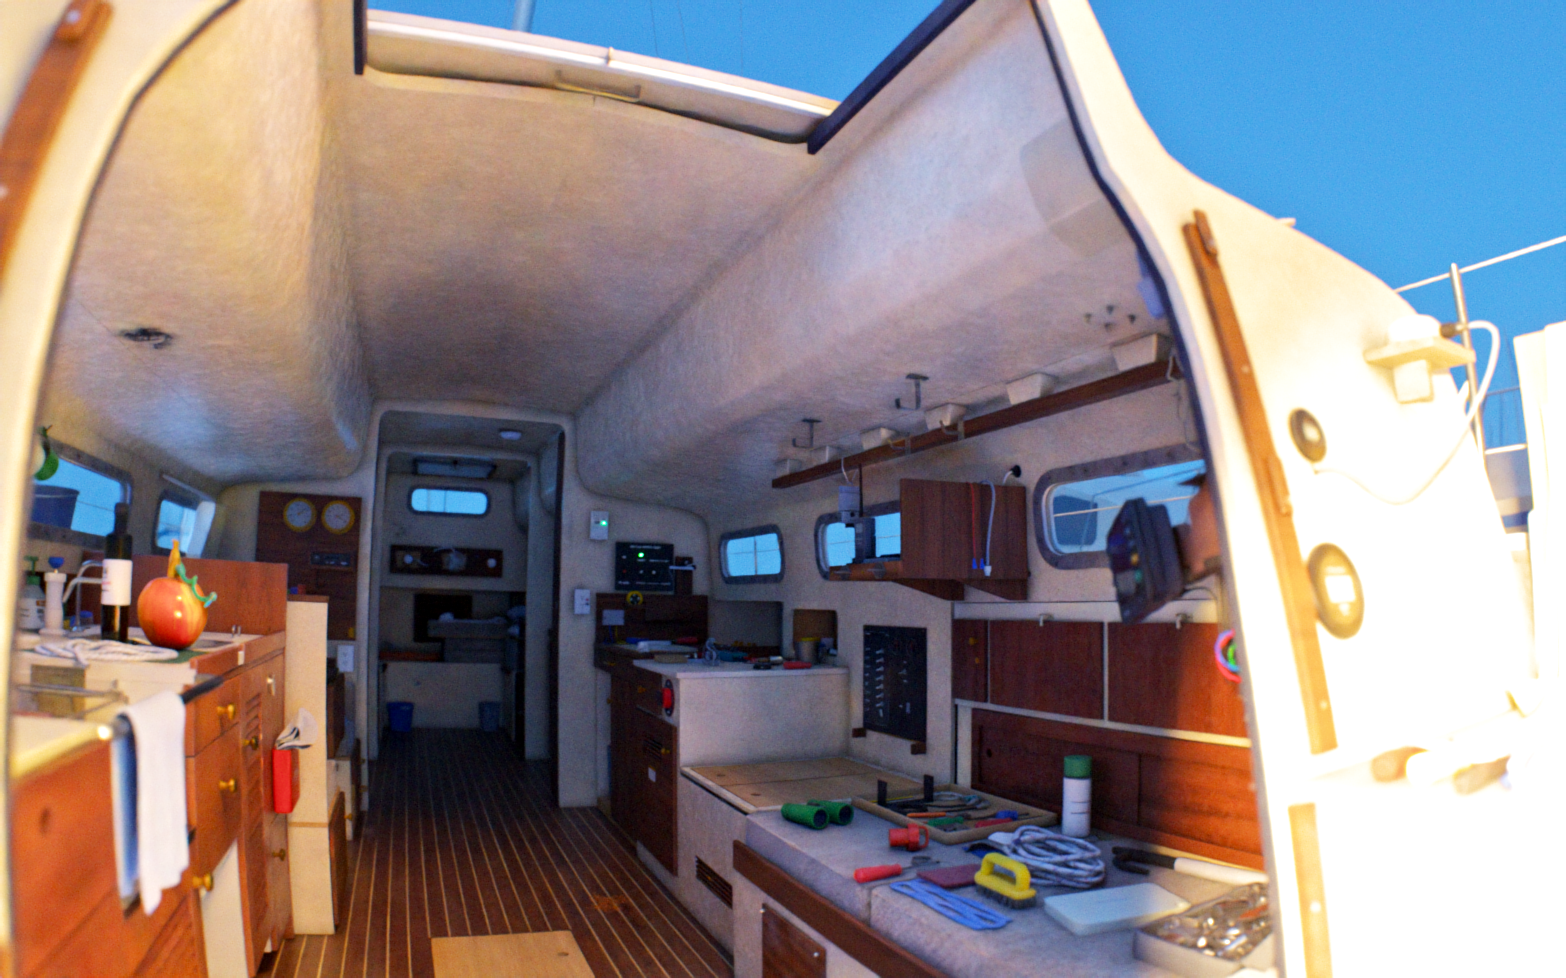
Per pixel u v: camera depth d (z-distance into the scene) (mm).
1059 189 1178
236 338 1594
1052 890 1531
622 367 3384
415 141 1638
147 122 790
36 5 494
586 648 4175
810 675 3054
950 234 1410
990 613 2399
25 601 1521
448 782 4363
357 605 3739
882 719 2870
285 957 1952
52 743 569
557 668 4156
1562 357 1051
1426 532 1032
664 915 2614
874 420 2345
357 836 3190
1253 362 961
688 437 2837
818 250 1836
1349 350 1091
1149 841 1766
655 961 2235
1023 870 1449
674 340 2769
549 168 1829
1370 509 979
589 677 4161
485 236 2168
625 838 3519
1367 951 644
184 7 553
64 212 468
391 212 1957
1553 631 1040
